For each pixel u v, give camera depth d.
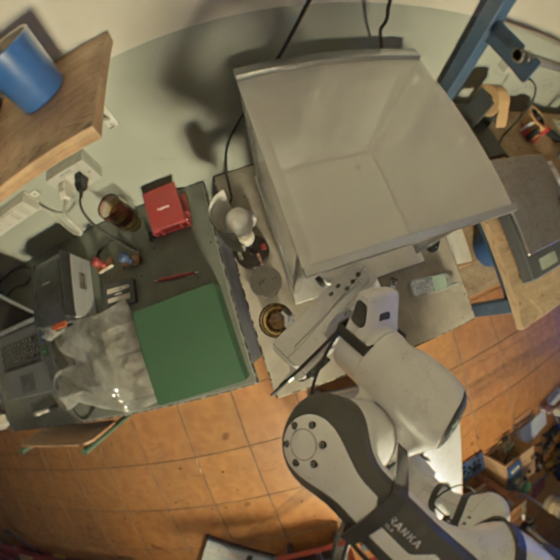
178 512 1.203
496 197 0.337
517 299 0.520
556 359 1.337
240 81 0.372
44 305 0.536
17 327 0.619
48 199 0.516
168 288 0.680
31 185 0.443
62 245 0.706
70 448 1.254
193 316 0.597
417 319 0.663
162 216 0.652
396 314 0.335
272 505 1.224
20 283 0.684
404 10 0.330
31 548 0.972
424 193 0.336
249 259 0.674
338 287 0.420
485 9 0.283
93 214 0.669
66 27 0.201
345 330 0.320
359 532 0.161
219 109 0.504
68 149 0.212
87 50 0.233
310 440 0.214
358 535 0.160
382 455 0.234
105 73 0.236
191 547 1.153
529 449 1.043
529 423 1.258
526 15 0.290
